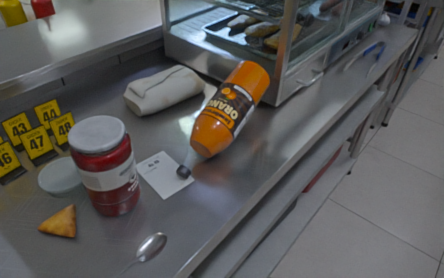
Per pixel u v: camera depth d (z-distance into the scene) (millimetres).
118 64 1073
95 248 566
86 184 548
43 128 700
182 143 781
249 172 712
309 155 1197
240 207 640
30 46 905
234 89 736
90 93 936
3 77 776
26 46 904
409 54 2010
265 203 1020
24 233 584
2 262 542
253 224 960
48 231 576
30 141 692
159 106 848
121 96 929
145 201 645
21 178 684
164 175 698
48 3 1138
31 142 694
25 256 551
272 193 1053
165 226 602
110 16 1089
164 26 1025
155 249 563
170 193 661
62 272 532
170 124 836
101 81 987
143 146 769
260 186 683
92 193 559
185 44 1002
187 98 912
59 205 633
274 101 877
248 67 774
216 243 617
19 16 1122
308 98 947
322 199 1622
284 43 766
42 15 1147
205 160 738
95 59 922
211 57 954
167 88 853
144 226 601
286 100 937
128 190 578
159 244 568
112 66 1061
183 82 882
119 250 564
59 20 1053
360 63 1121
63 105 887
